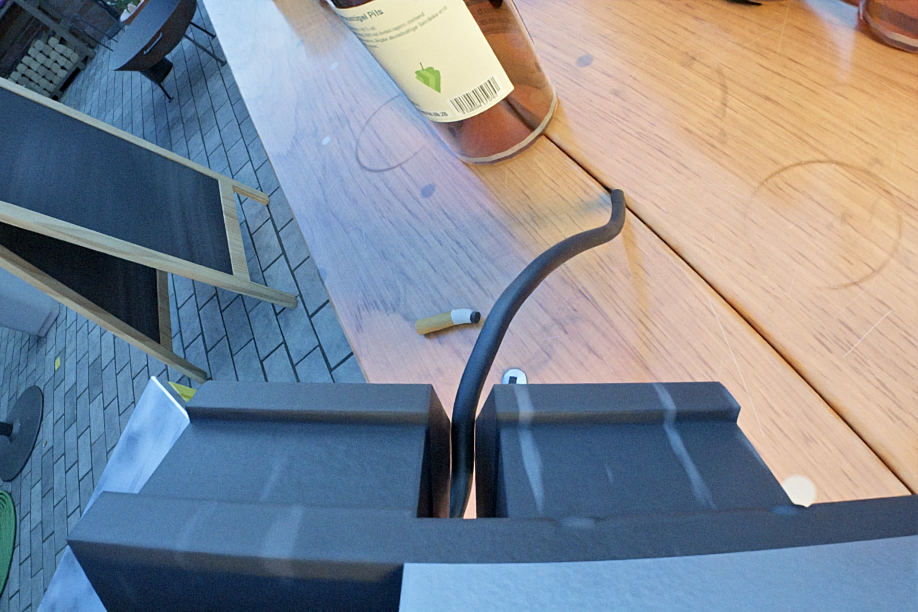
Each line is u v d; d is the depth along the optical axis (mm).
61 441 1963
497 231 257
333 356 1355
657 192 222
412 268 275
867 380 157
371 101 353
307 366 1386
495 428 51
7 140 1052
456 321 242
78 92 4186
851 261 173
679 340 195
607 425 50
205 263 1313
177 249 1266
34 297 2343
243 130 2103
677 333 196
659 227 217
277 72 447
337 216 322
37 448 2064
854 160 184
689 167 219
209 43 2792
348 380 1297
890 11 196
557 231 240
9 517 1958
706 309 194
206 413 50
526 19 308
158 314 1508
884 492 144
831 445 156
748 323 189
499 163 273
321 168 351
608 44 268
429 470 53
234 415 50
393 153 319
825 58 204
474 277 254
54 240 1192
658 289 207
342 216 320
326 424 50
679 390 52
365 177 323
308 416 50
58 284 1130
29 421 2150
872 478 147
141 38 2602
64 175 1124
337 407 50
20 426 2168
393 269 282
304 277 1530
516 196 259
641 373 198
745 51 225
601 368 207
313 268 1525
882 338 159
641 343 202
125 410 1782
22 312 2299
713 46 235
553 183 251
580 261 229
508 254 249
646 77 248
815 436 160
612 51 265
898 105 181
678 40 246
